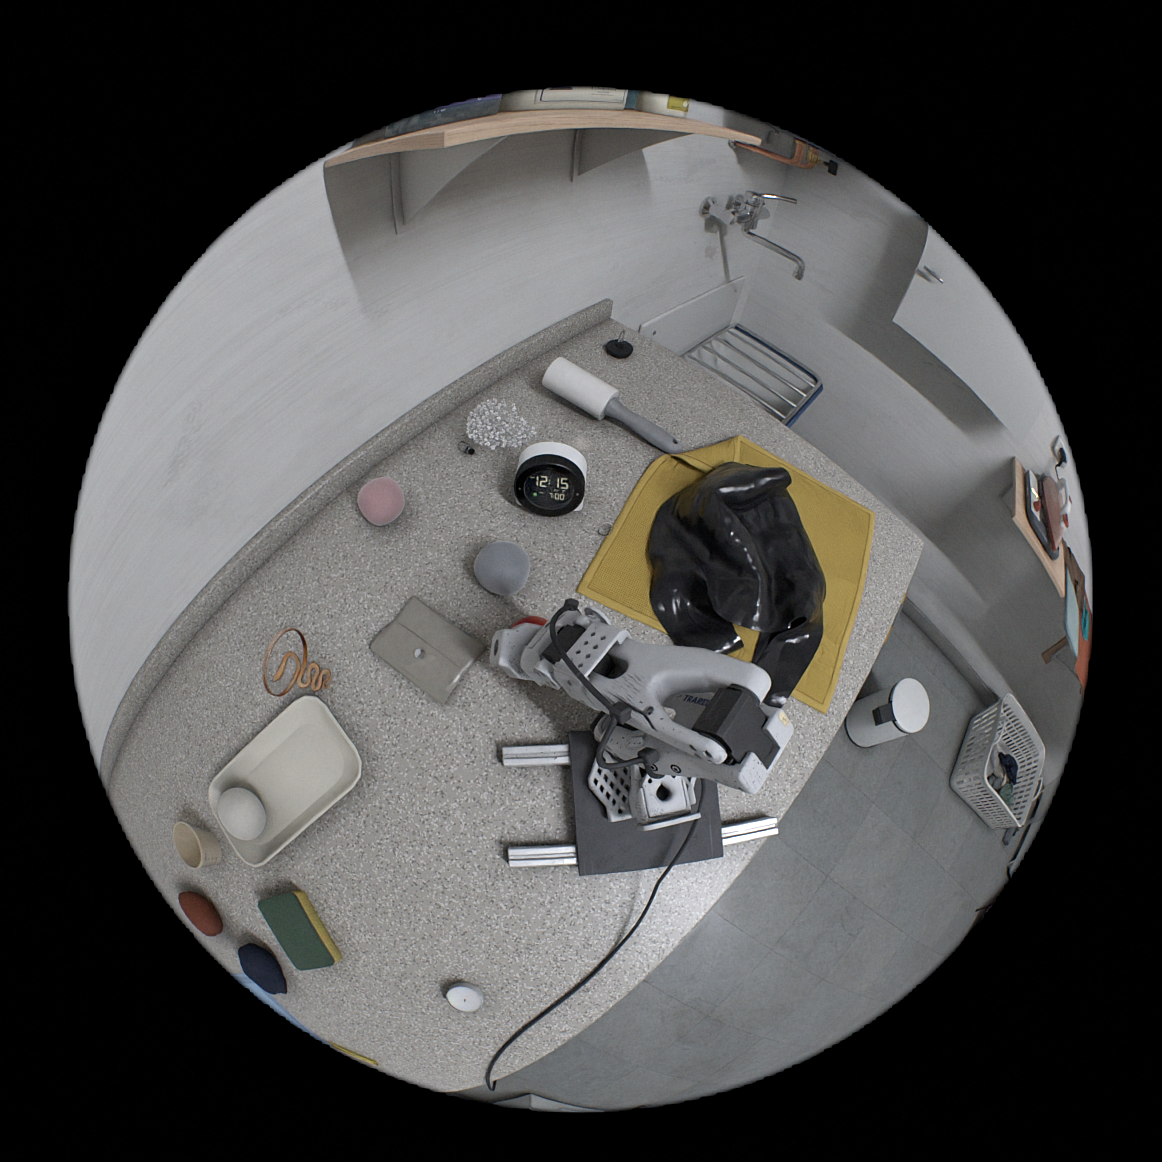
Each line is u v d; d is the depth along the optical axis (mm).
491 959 391
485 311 589
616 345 737
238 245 228
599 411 643
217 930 312
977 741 1342
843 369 1184
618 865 422
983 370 695
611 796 436
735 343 1288
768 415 720
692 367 752
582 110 231
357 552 567
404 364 552
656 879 440
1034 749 1207
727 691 262
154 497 348
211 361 316
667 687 297
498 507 606
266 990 277
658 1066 906
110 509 285
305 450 516
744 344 1269
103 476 249
